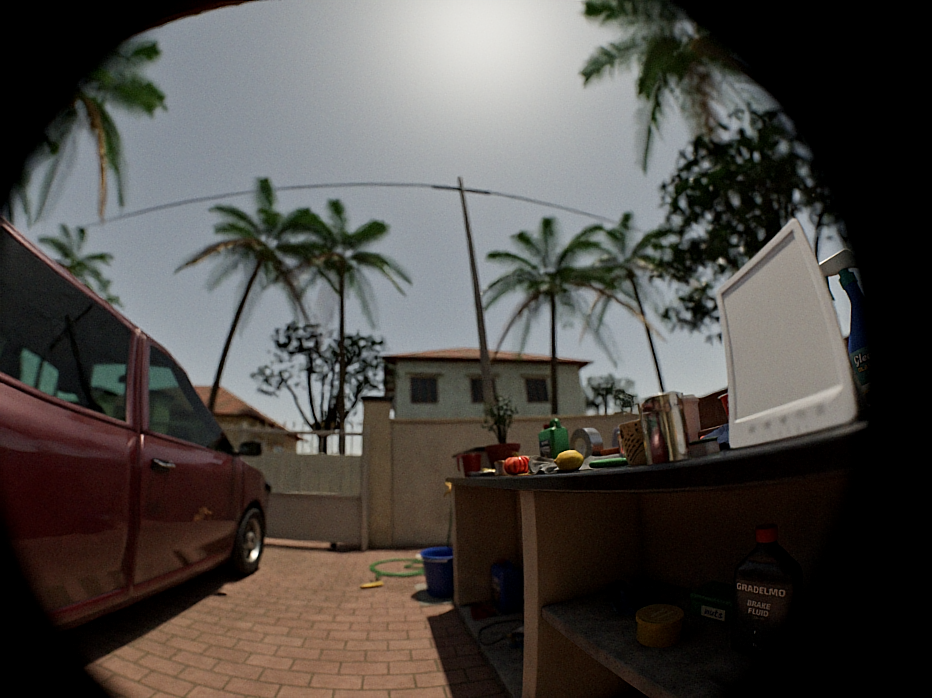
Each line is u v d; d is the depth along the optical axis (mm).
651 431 355
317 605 1492
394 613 1448
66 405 615
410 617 1397
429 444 3668
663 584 581
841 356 131
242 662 805
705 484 251
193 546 1231
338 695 713
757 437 230
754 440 234
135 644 675
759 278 253
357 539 3029
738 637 239
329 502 3147
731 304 309
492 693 720
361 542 3021
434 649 1056
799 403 178
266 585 1704
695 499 562
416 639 1151
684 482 281
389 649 1057
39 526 428
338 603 1552
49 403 545
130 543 802
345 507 3150
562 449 1152
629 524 731
